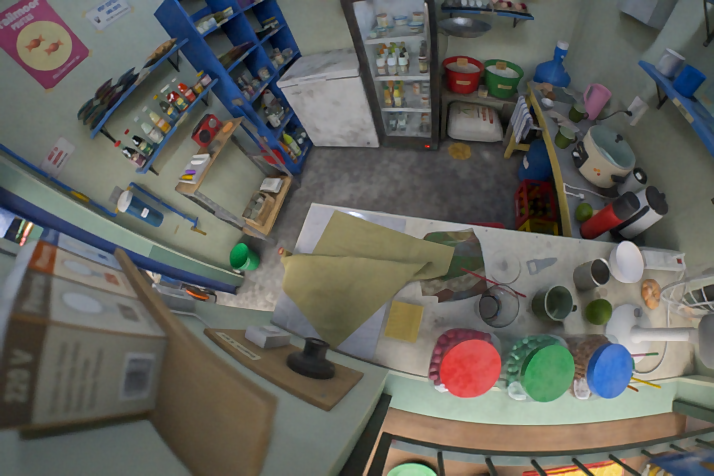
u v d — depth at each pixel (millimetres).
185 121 1108
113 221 717
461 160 1721
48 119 328
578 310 355
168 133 874
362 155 2006
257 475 55
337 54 1479
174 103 893
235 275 1597
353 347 476
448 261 522
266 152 1769
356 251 601
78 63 382
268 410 72
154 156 813
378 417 283
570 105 838
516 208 1365
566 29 823
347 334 495
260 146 1807
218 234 1516
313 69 1430
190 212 1257
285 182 1873
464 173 1656
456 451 187
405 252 567
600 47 602
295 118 1983
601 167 528
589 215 529
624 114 527
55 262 64
